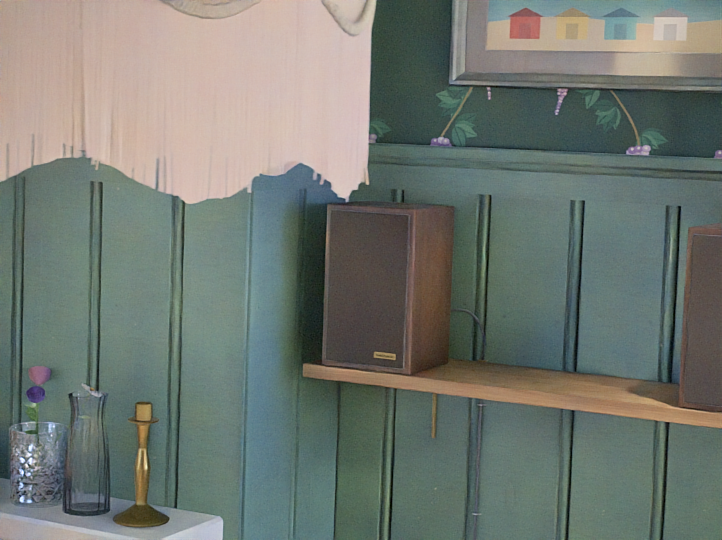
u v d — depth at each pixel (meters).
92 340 2.805
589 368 2.746
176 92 1.026
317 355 2.892
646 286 2.690
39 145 0.981
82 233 2.799
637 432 2.715
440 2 2.830
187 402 2.719
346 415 2.977
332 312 2.704
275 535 2.804
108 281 2.779
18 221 2.864
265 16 1.076
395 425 2.930
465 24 2.792
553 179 2.740
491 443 2.842
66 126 0.986
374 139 2.910
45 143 0.983
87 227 2.793
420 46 2.854
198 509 2.723
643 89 2.642
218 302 2.676
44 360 2.858
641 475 2.717
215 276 2.675
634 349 2.707
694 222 2.643
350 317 2.688
